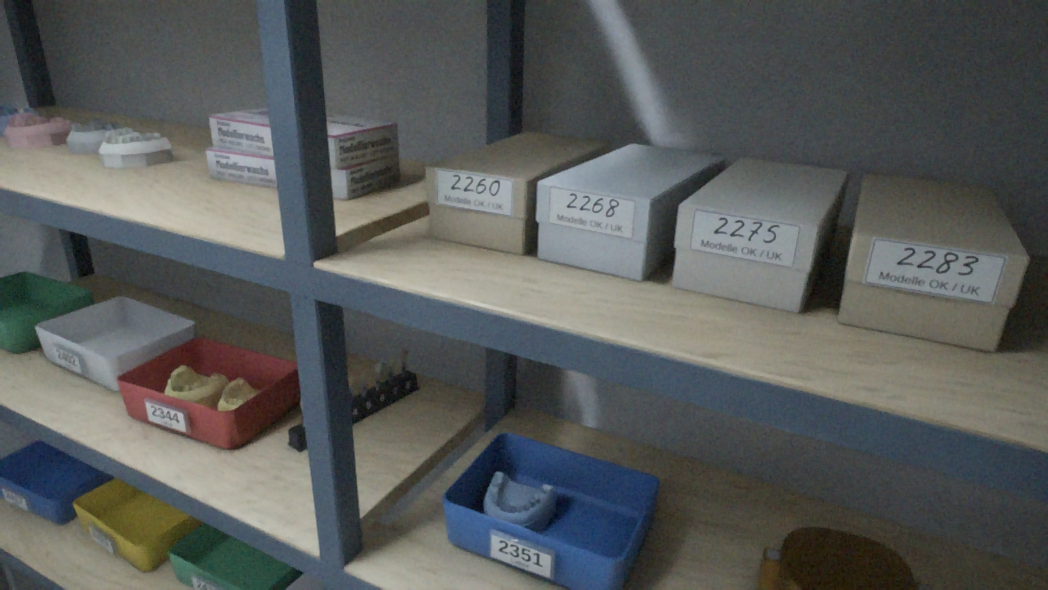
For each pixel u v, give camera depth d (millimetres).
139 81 1107
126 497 1164
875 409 368
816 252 456
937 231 435
